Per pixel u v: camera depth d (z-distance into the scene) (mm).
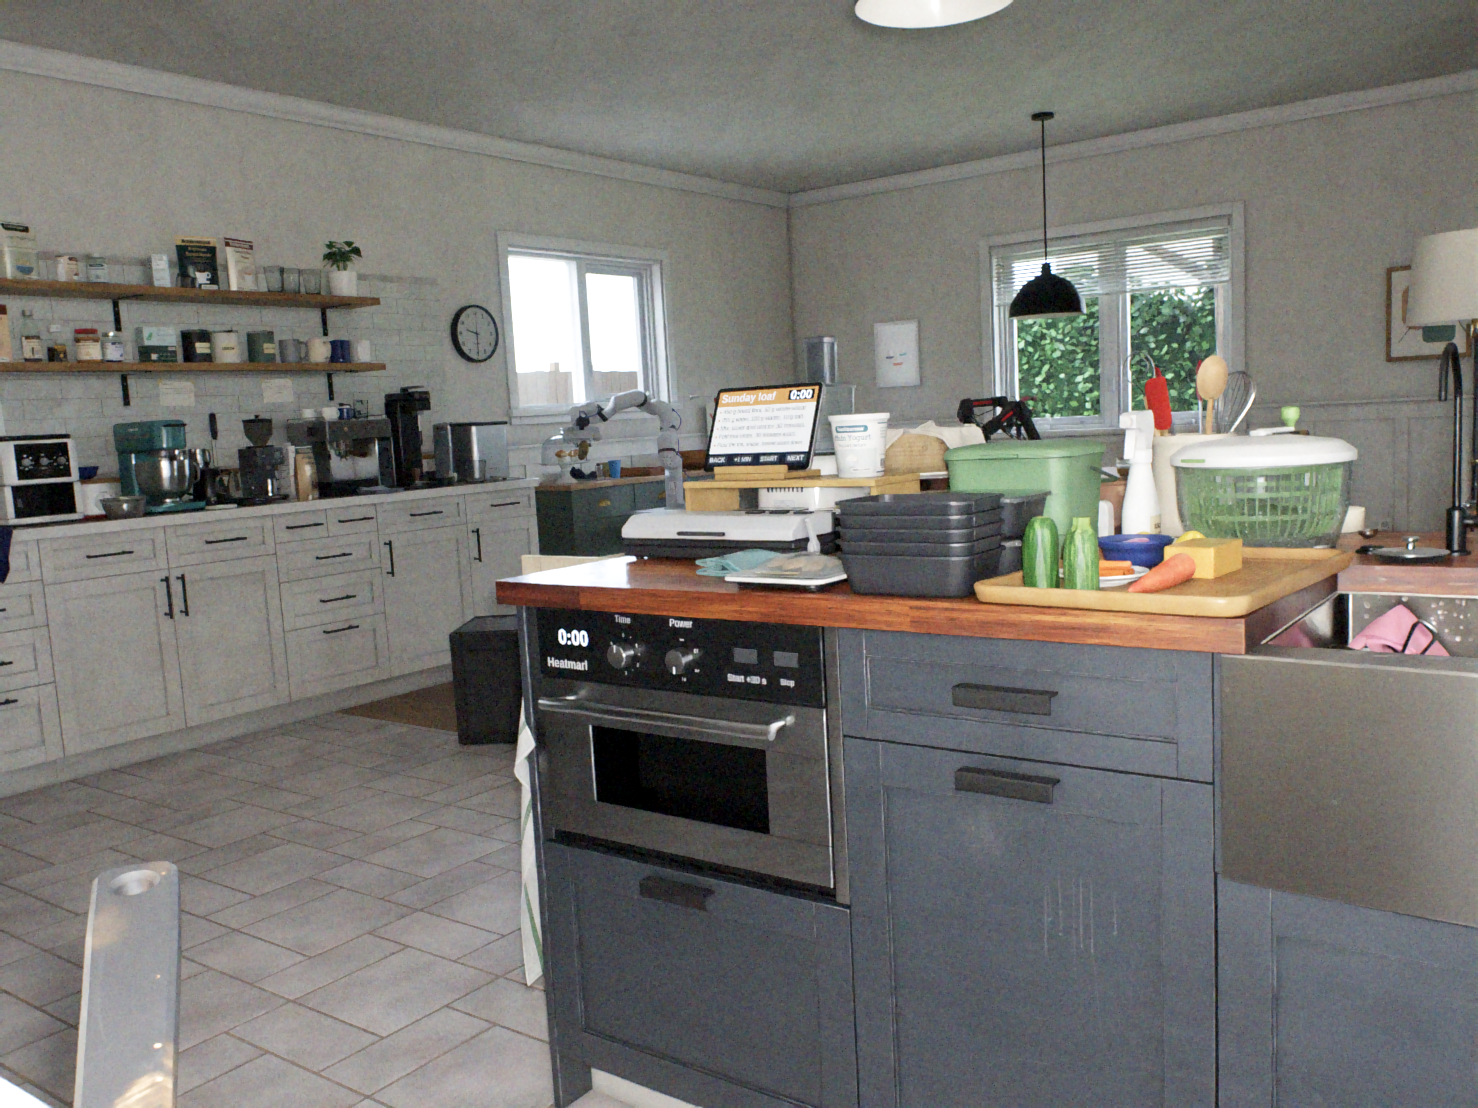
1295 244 6915
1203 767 1394
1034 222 7787
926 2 2027
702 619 1800
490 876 3260
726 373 8331
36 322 4793
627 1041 2020
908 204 8285
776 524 2029
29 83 4755
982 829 1581
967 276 8102
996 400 7420
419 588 5582
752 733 1694
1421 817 1235
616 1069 2033
